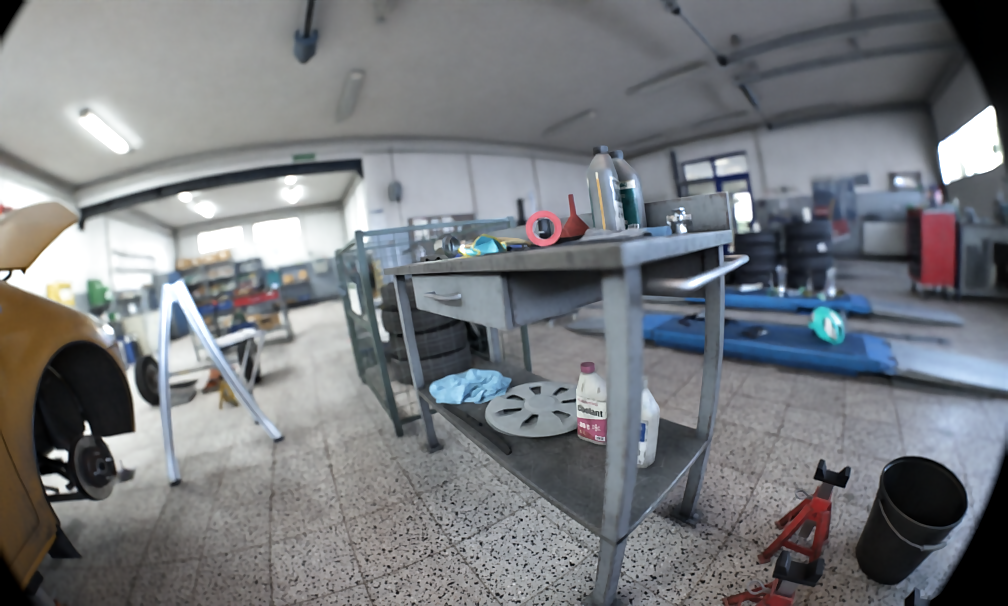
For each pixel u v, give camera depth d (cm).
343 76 313.0
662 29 256.5
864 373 94.5
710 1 188.1
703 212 62.8
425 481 113.6
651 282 36.9
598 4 226.8
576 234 82.3
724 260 55.3
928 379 54.5
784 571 25.2
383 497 104.6
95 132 177.3
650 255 37.1
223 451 132.5
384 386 145.1
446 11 233.0
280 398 209.7
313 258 976.4
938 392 46.9
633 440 42.1
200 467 114.4
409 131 539.2
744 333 164.5
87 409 63.8
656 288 36.3
